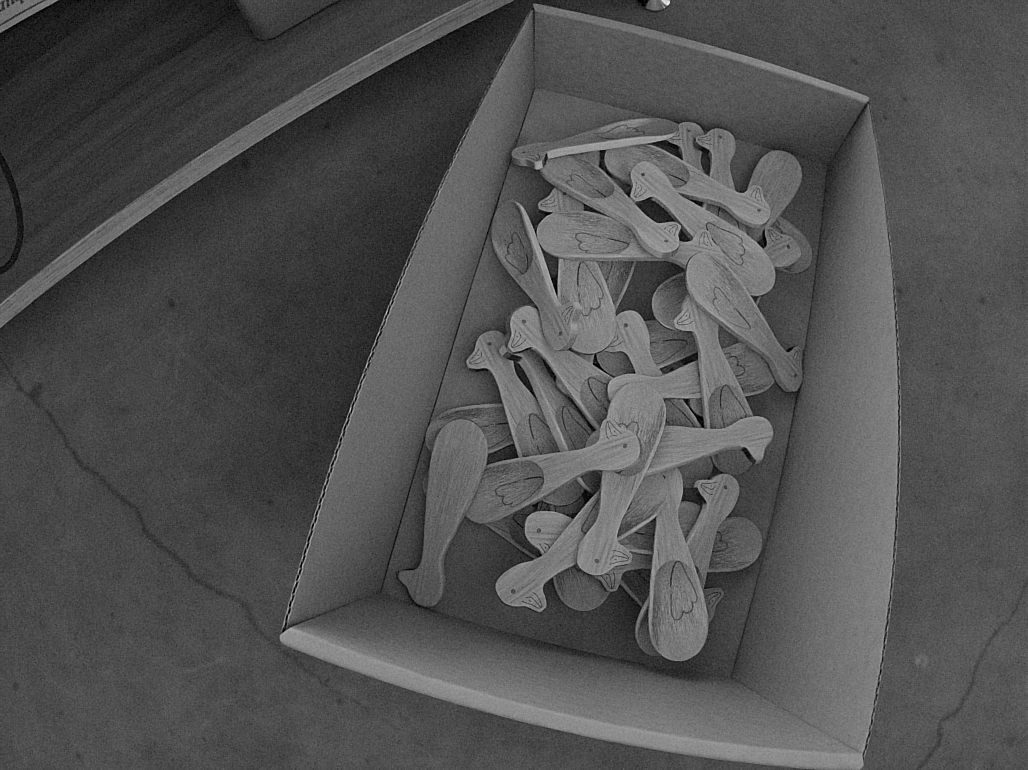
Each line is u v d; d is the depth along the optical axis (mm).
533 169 613
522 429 528
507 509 503
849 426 435
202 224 603
